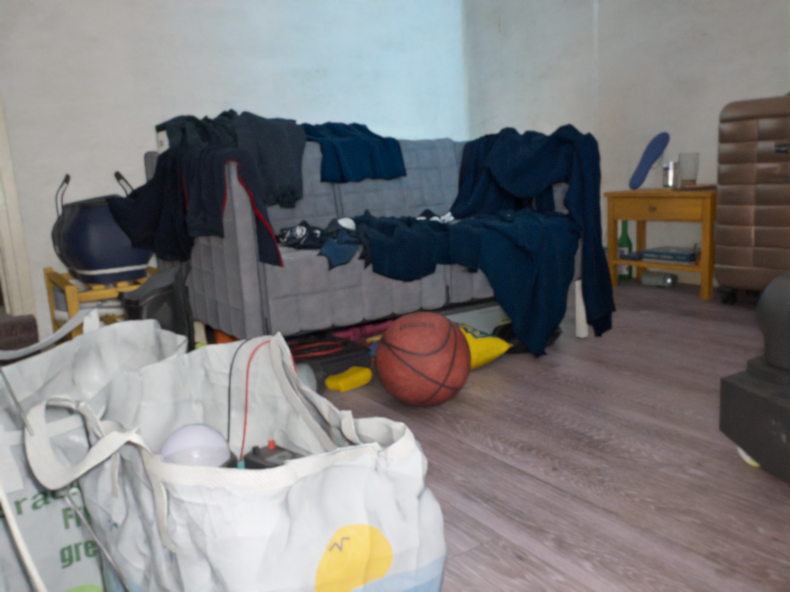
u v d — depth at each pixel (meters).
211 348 0.961
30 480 0.856
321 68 2.613
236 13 2.414
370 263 1.765
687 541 1.083
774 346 1.296
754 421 1.234
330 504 0.692
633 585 0.981
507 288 2.038
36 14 2.089
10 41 2.061
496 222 2.140
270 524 0.608
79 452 0.909
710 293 2.814
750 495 1.215
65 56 2.144
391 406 1.769
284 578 0.628
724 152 2.554
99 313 2.142
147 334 1.088
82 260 1.825
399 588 0.742
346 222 2.062
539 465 1.380
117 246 1.847
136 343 1.091
